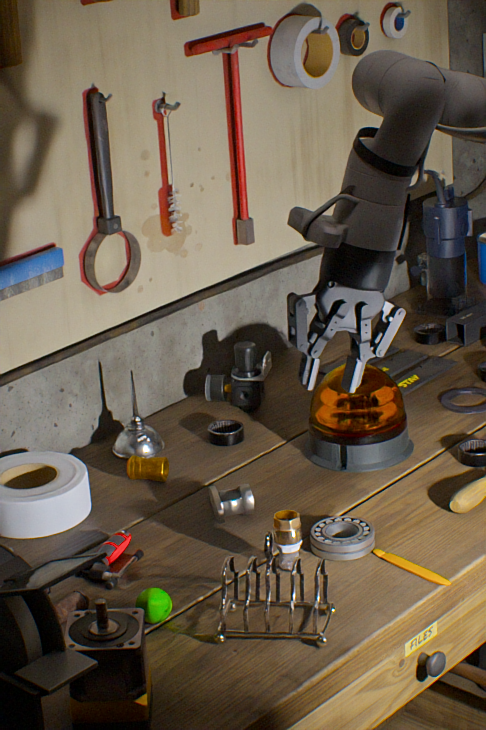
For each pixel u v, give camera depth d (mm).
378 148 1640
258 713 1666
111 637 1618
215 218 2441
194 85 2354
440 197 2683
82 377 2318
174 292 2402
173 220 2355
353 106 2645
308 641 1795
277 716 1685
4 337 2166
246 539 2038
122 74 2241
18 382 2227
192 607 1886
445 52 2815
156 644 1811
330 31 2483
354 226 1665
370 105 1658
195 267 2427
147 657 1669
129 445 2282
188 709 1682
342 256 1676
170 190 2355
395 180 1655
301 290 2662
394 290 2861
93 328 2289
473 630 2048
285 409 2419
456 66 2884
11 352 2180
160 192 2341
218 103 2400
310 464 2233
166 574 1966
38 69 2124
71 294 2245
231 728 1643
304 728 1802
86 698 1621
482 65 2946
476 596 2037
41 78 2131
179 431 2370
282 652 1777
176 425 2391
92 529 2092
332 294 1698
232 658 1772
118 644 1610
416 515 2065
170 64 2309
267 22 2449
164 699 1703
